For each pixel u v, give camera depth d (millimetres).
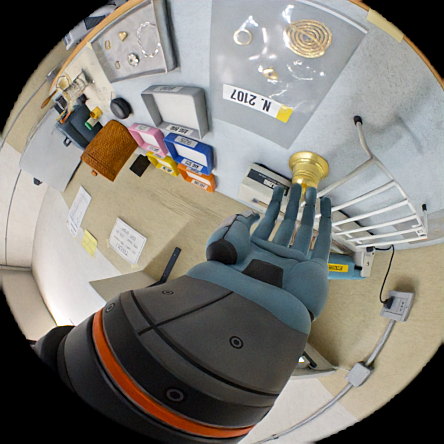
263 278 53
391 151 92
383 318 164
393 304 147
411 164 76
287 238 126
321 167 190
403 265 192
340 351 216
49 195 474
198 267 55
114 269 457
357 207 229
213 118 212
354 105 85
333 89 85
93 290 184
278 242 120
